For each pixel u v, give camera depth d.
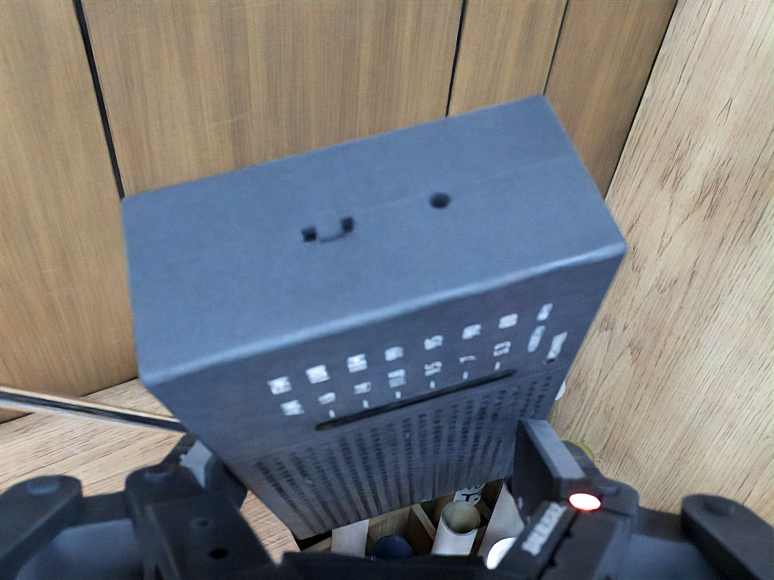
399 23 0.456
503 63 0.528
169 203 0.112
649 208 0.676
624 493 0.123
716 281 0.632
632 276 0.723
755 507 0.670
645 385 0.754
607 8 0.548
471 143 0.115
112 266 0.461
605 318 0.779
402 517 0.912
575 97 0.598
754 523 0.113
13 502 0.111
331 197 0.111
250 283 0.104
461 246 0.105
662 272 0.686
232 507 0.102
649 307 0.715
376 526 0.887
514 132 0.116
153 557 0.098
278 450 0.138
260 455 0.137
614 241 0.104
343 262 0.105
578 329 0.127
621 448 0.822
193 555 0.088
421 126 0.118
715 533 0.109
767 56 0.530
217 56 0.405
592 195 0.109
